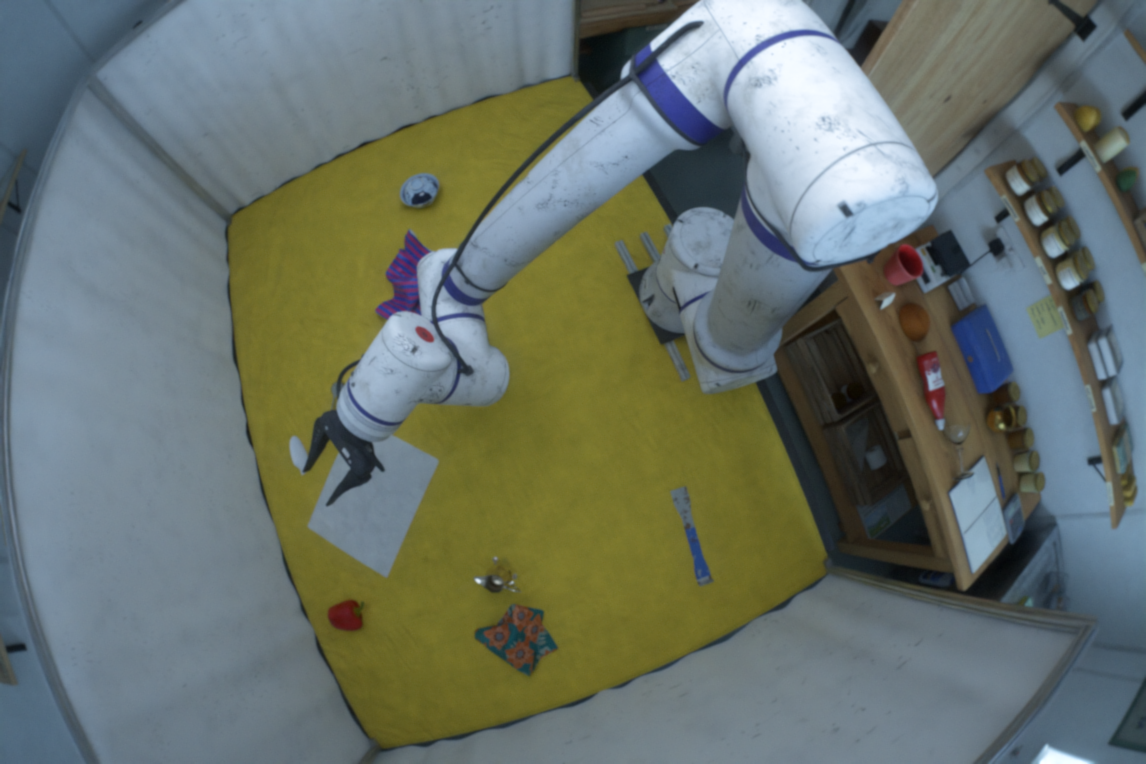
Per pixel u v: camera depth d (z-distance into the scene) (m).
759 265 0.404
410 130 1.259
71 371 0.441
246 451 0.968
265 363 1.063
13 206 0.632
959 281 1.103
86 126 0.478
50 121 0.652
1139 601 0.437
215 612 0.610
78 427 0.430
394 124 1.235
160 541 0.549
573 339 1.100
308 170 1.214
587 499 1.009
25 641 0.357
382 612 0.923
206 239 1.035
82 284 0.497
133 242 0.680
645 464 1.032
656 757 0.571
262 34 0.709
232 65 0.733
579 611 0.944
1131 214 0.387
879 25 2.026
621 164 0.418
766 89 0.257
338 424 0.596
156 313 0.748
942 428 0.994
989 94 0.626
